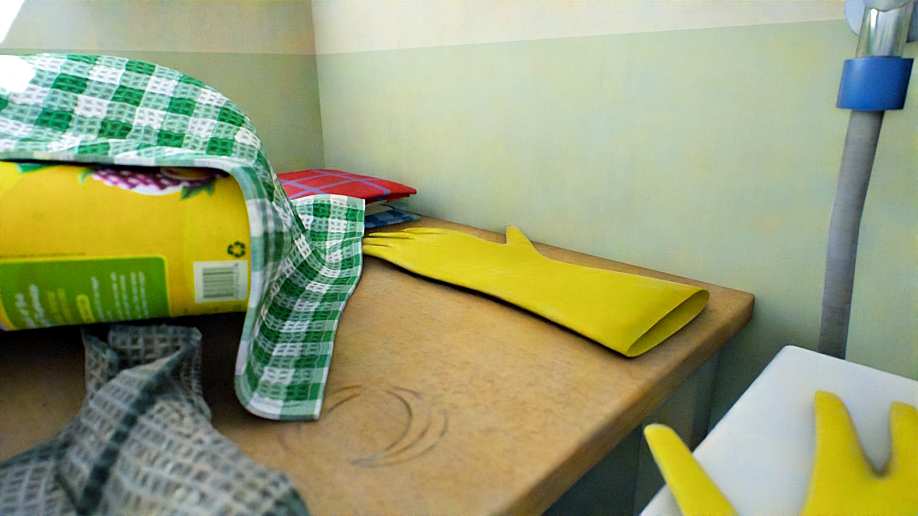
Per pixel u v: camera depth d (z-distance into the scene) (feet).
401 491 0.713
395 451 0.790
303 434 0.830
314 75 2.479
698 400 1.346
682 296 1.159
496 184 1.882
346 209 1.788
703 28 1.306
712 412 1.516
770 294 1.338
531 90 1.692
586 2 1.502
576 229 1.694
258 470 0.548
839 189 1.063
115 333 0.827
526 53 1.674
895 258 1.146
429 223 2.028
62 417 0.878
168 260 0.787
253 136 1.276
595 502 1.898
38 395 0.941
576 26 1.539
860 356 1.233
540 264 1.415
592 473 1.877
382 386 0.958
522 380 0.971
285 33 2.344
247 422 0.861
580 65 1.556
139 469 0.582
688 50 1.342
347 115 2.399
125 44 1.935
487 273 1.359
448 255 1.497
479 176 1.929
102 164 0.827
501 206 1.889
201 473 0.542
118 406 0.681
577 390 0.938
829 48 1.144
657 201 1.488
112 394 0.714
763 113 1.258
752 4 1.225
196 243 0.801
